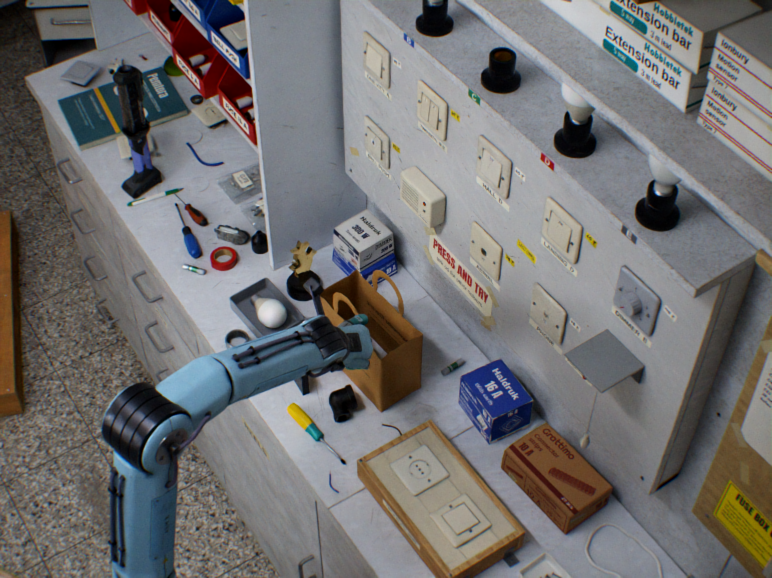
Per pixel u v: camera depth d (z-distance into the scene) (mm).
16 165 4074
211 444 2917
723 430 1708
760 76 1061
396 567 2001
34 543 3013
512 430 2186
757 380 1551
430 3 1759
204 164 2727
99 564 2975
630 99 1199
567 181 1572
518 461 2080
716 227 1494
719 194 1099
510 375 2186
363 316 2051
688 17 1130
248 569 2974
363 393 2266
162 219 2603
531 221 1813
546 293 1861
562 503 2018
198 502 3115
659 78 1195
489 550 1960
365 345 1980
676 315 1573
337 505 2090
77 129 2797
